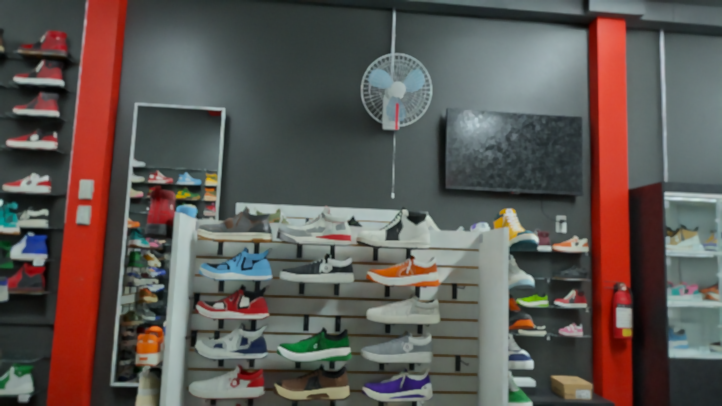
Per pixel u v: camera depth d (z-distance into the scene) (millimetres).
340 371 2098
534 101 3639
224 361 2108
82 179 3198
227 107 3446
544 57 3681
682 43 3787
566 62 3691
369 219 3428
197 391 1974
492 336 2047
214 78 3459
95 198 3193
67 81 3373
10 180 3276
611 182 3496
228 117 3439
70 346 3089
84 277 3138
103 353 3214
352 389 2143
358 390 2157
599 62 3583
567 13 3593
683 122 3720
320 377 2031
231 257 2167
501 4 3555
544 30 3703
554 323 3481
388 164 3499
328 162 3465
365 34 3584
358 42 3573
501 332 1952
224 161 3406
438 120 3563
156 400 1836
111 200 3316
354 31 3579
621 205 3485
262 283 2155
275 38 3525
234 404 2094
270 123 3459
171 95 3422
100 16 3317
